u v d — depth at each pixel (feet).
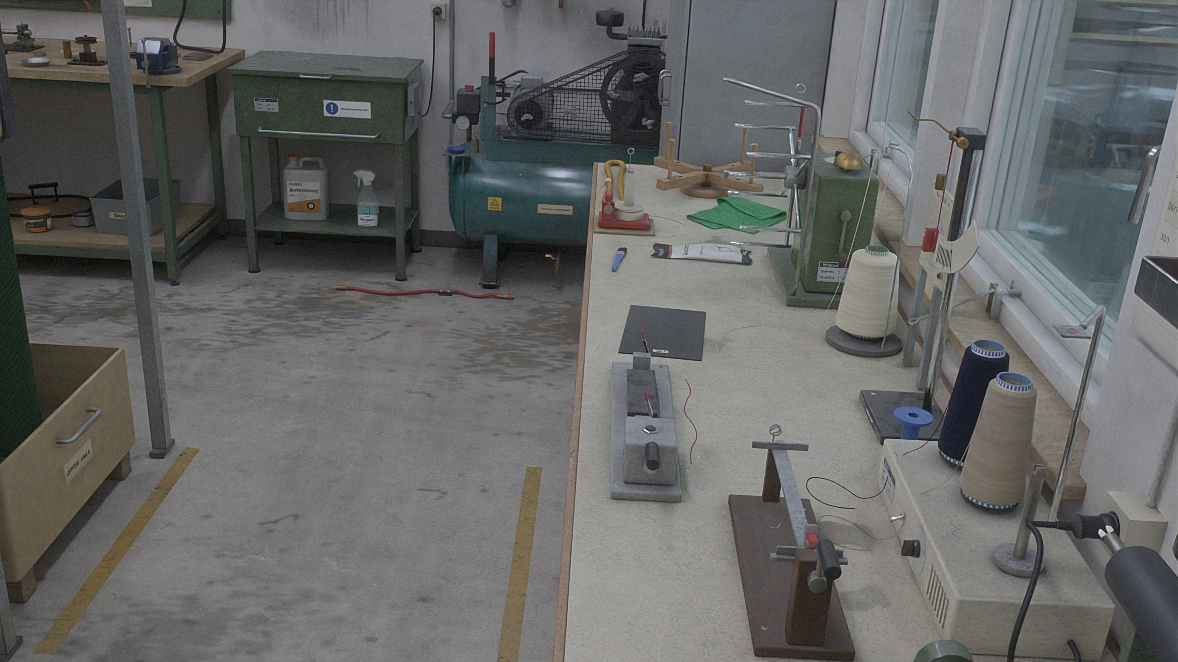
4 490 8.597
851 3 10.772
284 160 17.438
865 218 7.766
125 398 10.738
